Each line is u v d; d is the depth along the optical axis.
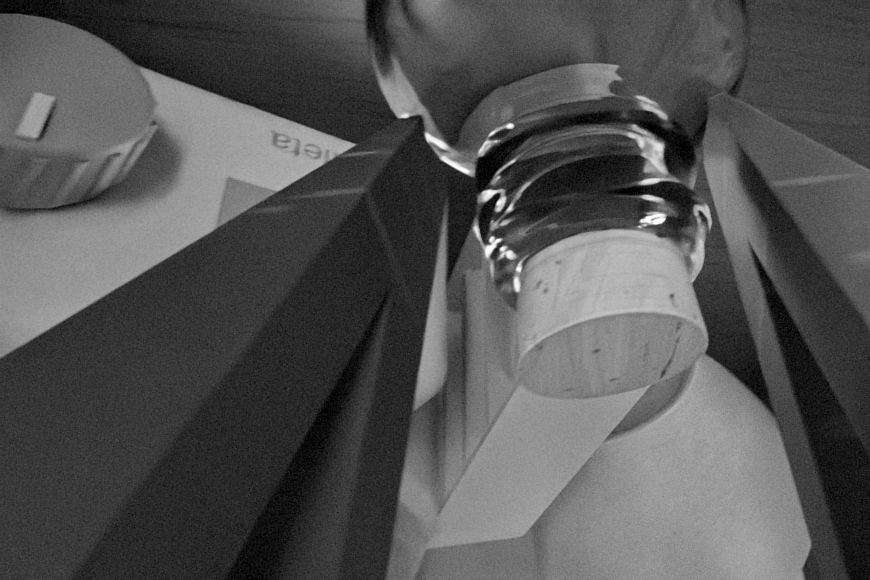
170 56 0.140
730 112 0.077
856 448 0.065
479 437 0.184
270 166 0.132
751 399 0.263
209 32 0.138
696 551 0.226
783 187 0.063
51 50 0.101
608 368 0.062
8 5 0.125
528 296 0.059
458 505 0.184
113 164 0.102
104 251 0.105
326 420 0.060
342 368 0.056
